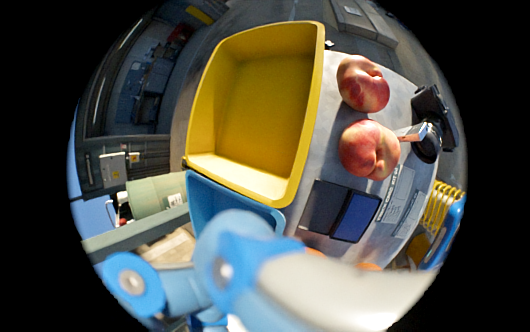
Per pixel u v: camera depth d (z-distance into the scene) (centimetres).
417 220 8.1
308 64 15.2
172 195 85.8
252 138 22.4
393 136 7.3
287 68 17.0
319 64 8.5
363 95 8.5
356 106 10.9
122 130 140.8
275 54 17.0
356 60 6.7
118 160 75.0
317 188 18.7
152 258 107.7
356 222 15.2
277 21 64.4
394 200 12.2
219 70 17.8
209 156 24.5
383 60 33.5
